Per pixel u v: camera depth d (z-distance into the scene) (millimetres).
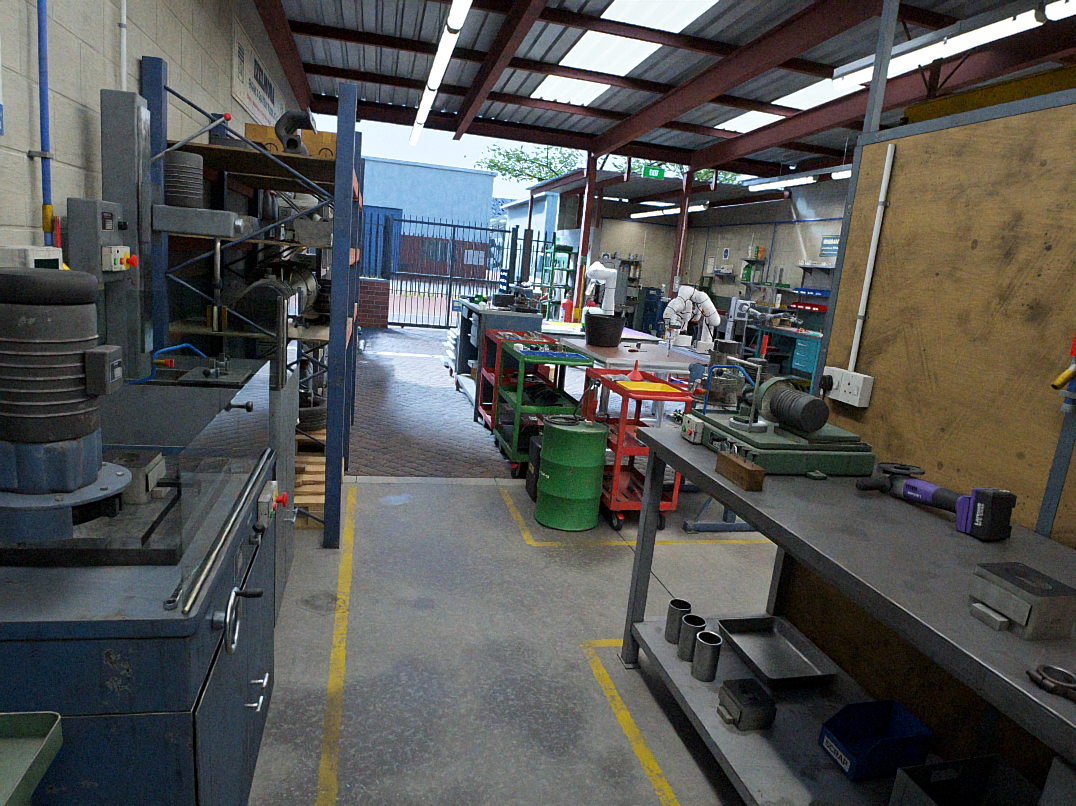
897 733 1896
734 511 1819
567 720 2166
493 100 7771
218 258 2351
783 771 1764
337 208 2893
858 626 2252
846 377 2304
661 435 2296
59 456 1016
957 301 1919
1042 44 4475
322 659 2357
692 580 3275
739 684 2004
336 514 3196
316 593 2803
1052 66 5402
